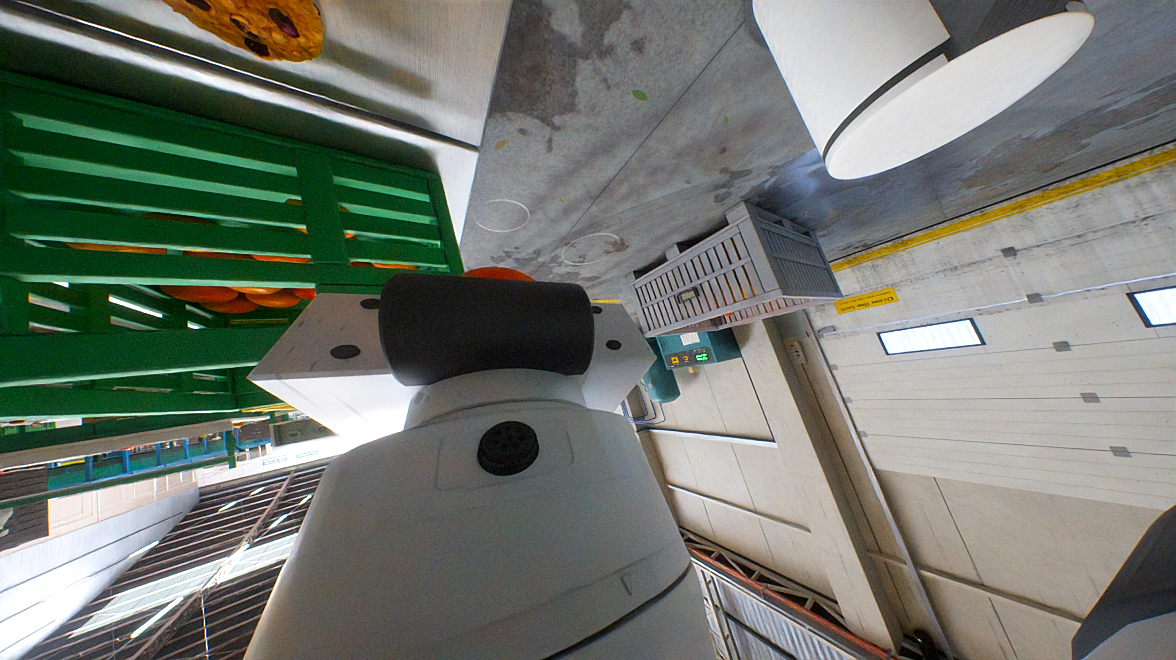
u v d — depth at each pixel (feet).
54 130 0.627
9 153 0.521
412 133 0.814
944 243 8.102
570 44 2.167
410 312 0.230
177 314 1.289
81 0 0.476
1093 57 3.208
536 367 0.290
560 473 0.173
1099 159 5.917
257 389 1.609
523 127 2.790
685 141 3.353
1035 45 1.249
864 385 10.130
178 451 35.454
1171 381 5.971
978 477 8.352
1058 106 3.957
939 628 9.569
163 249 0.962
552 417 0.205
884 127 1.597
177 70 0.586
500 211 4.033
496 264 5.696
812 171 4.450
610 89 2.570
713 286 5.722
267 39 0.546
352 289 0.737
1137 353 6.203
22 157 0.539
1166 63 3.508
